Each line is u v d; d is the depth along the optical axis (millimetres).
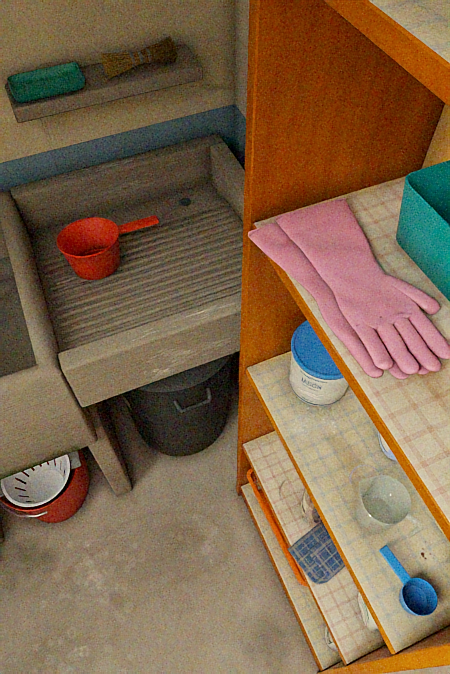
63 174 1386
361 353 606
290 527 1279
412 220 654
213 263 1291
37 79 1163
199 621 1563
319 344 948
